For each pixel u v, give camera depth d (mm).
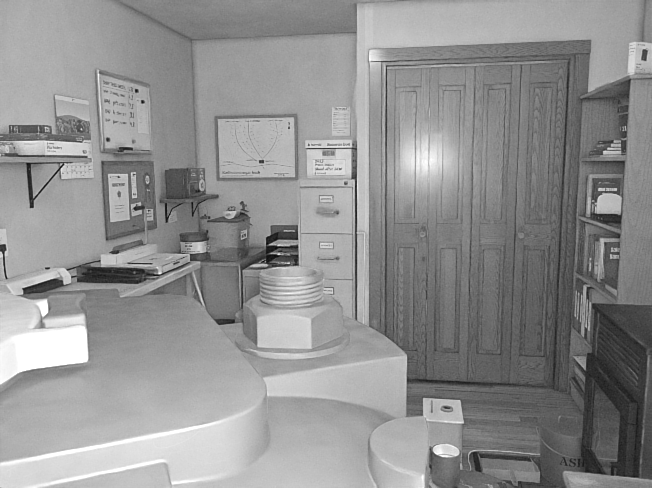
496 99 3366
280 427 573
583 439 2208
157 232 3833
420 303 3607
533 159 3377
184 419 475
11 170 2465
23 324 597
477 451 2777
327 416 622
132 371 587
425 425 585
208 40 4331
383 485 519
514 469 2581
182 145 4211
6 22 2423
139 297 916
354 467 542
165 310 832
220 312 4621
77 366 603
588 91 3239
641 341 1723
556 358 3475
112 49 3248
